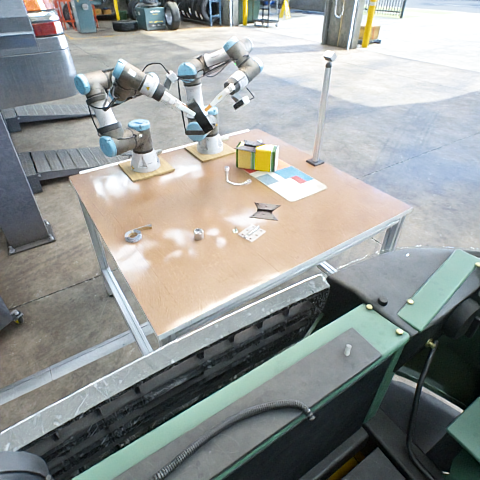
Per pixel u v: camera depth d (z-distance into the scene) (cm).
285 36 971.9
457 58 710.5
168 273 102.9
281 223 122.8
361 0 748.3
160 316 90.0
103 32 1065.5
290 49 807.9
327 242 114.0
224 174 153.1
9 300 191.9
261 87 543.0
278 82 566.8
